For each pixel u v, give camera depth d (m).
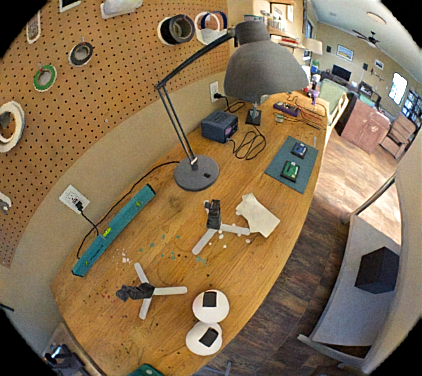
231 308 0.307
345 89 1.713
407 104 1.440
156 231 0.449
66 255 0.385
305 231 1.251
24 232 0.196
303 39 1.649
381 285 0.421
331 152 1.844
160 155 0.667
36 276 0.224
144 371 0.153
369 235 0.880
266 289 0.329
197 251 0.402
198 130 0.739
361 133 1.683
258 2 0.482
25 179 0.182
